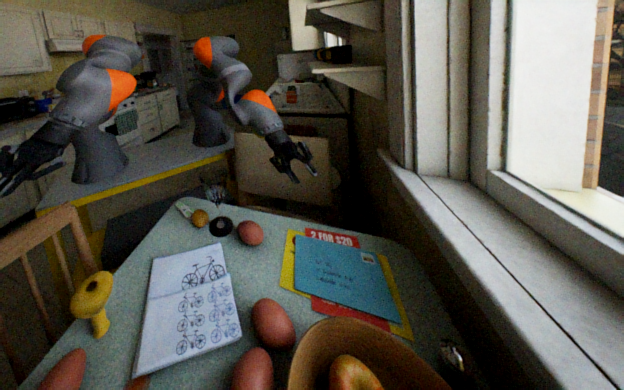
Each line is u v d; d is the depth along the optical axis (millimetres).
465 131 456
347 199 1227
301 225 569
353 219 1254
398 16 493
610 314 233
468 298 369
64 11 2312
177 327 364
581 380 191
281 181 865
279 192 868
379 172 796
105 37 780
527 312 241
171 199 1213
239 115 659
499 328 288
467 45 433
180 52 4462
